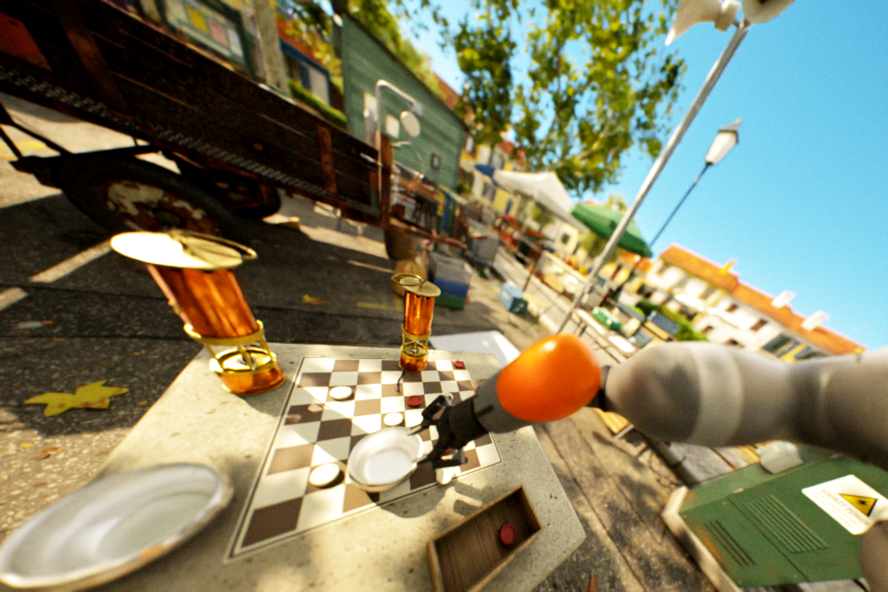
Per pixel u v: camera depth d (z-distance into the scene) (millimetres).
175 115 947
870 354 209
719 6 1283
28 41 741
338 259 2156
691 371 205
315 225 2497
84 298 954
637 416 251
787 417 187
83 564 214
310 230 2352
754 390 185
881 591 199
